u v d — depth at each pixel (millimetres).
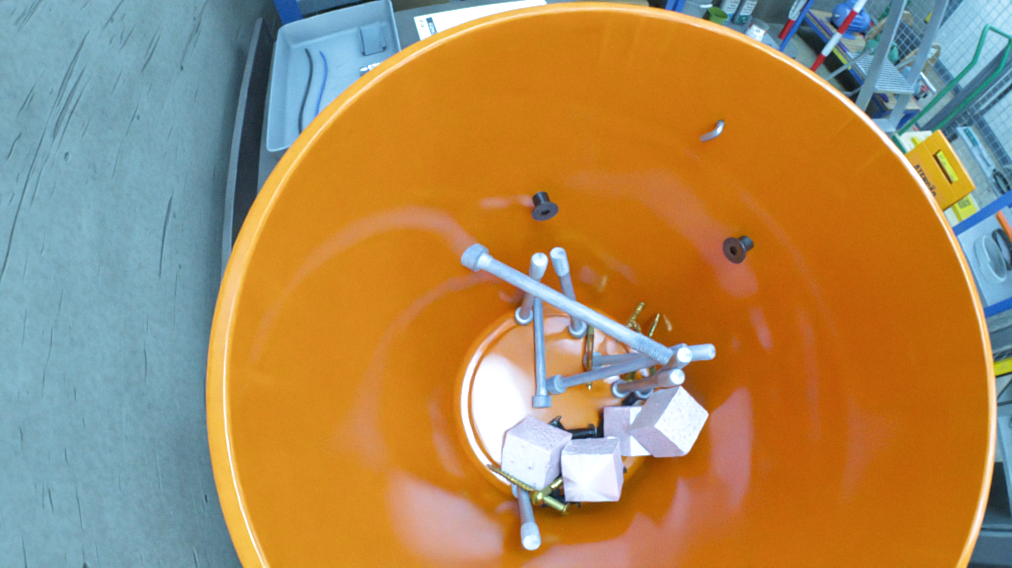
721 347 260
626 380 342
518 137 187
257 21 479
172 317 292
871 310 145
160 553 189
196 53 375
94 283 205
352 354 154
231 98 470
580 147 204
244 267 92
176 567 198
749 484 189
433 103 143
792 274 191
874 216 137
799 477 158
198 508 250
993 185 1331
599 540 226
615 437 291
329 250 131
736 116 165
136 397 224
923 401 110
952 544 68
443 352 292
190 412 284
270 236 101
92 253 207
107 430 186
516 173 209
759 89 149
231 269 92
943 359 105
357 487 126
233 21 480
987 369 85
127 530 171
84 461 158
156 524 198
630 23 141
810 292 182
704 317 271
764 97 150
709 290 256
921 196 113
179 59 338
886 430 123
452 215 204
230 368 83
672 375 222
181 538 217
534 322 359
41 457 128
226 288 90
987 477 70
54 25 158
